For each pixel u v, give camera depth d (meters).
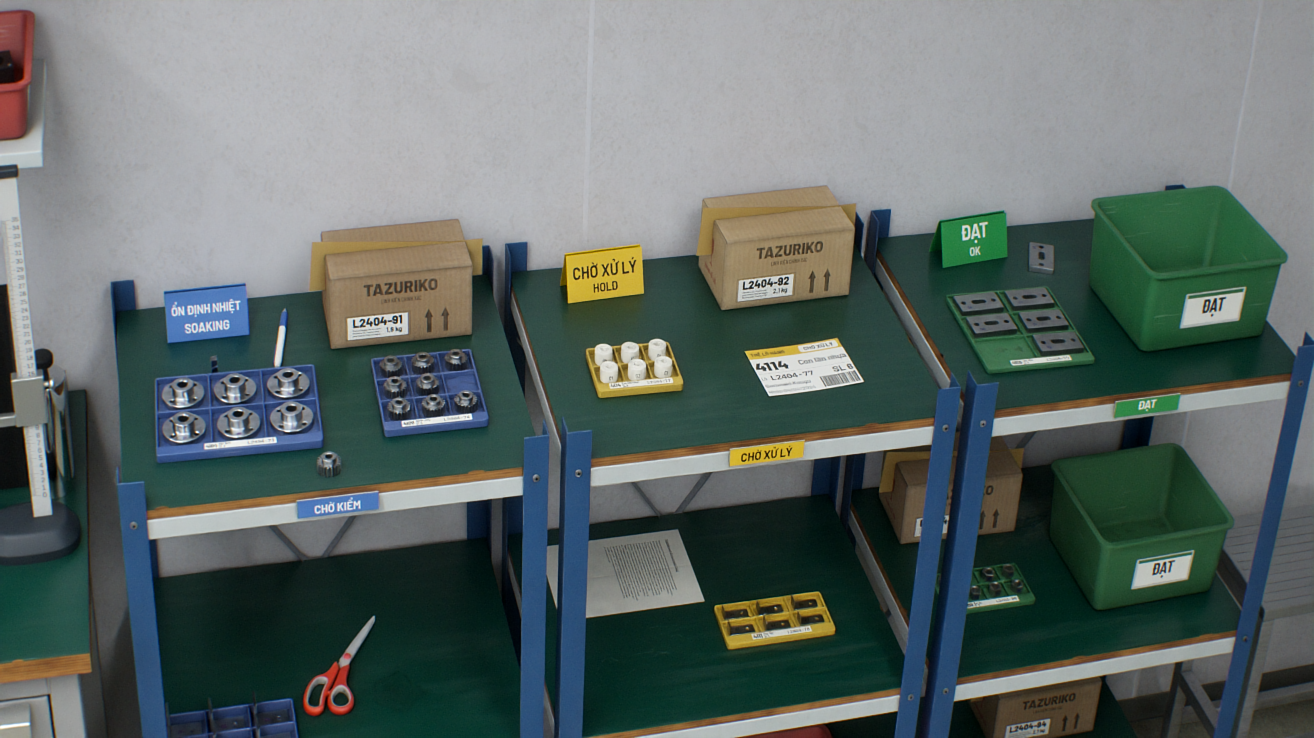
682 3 2.921
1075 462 3.278
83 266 2.844
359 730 2.864
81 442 2.818
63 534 2.615
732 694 2.977
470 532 3.220
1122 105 3.211
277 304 2.915
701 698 2.966
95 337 2.899
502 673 2.980
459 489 2.637
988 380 2.879
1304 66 3.276
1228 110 3.273
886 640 3.094
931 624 3.131
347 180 2.901
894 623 3.572
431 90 2.874
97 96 2.737
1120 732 3.604
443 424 2.692
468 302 2.858
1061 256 3.171
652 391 2.797
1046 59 3.133
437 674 2.968
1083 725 3.590
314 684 2.920
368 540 3.188
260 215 2.887
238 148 2.831
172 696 2.888
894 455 3.274
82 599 2.556
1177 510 3.331
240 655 2.968
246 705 2.860
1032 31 3.103
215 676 2.929
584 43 2.907
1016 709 3.523
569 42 2.900
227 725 2.840
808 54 3.015
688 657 3.035
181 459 2.604
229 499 2.550
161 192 2.828
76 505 2.706
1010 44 3.103
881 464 3.403
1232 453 3.618
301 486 2.582
